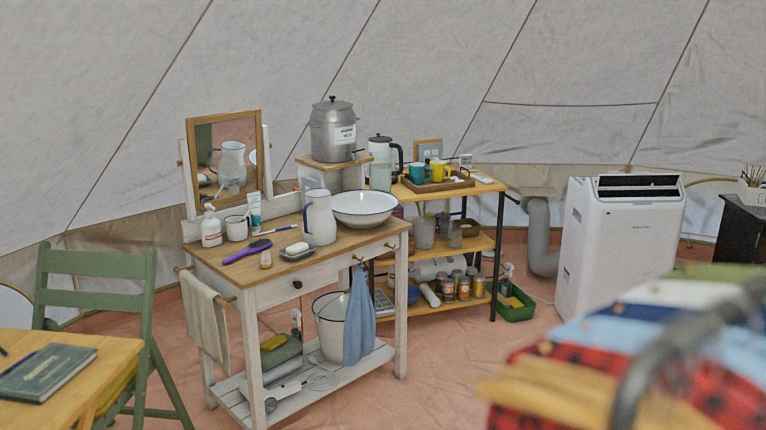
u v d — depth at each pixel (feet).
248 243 7.379
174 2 5.279
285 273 6.720
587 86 9.770
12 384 4.988
